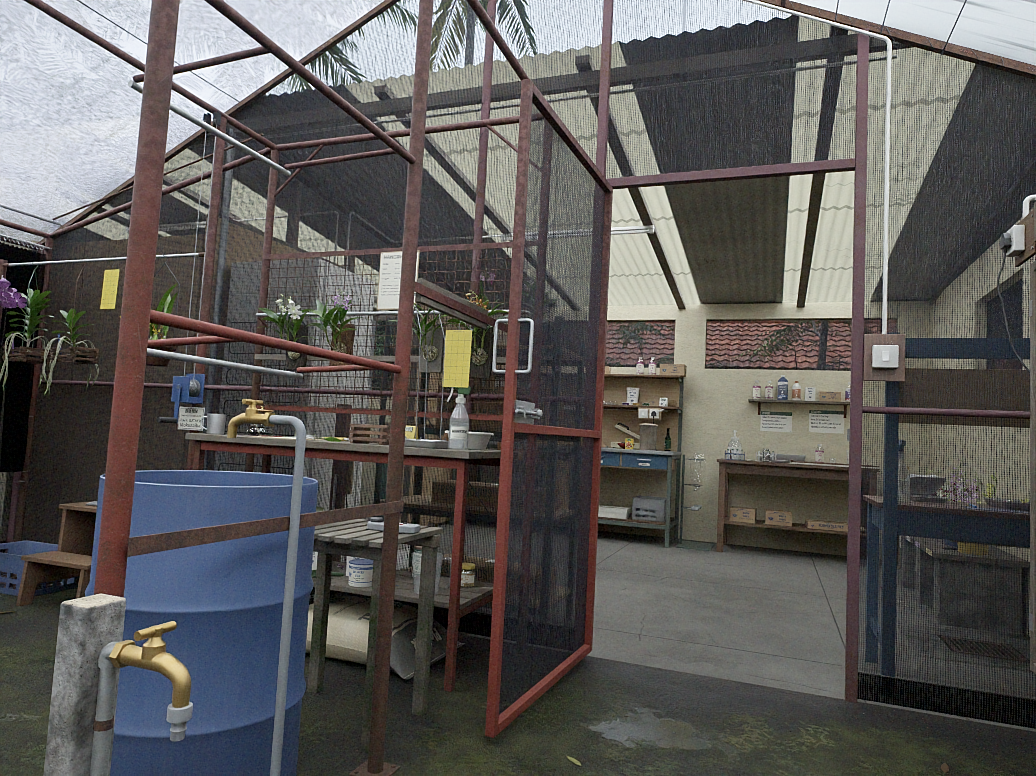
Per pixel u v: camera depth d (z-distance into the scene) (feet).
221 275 12.822
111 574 3.542
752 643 10.773
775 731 7.448
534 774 6.205
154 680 4.670
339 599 9.706
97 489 13.445
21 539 13.393
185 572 4.741
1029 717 7.943
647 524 20.527
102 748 2.853
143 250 3.669
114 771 4.645
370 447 8.641
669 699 8.218
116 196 13.878
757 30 10.031
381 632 6.121
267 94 12.798
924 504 8.516
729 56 9.848
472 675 8.660
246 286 12.594
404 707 7.546
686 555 19.057
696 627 11.541
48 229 14.285
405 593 8.668
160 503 4.755
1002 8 7.806
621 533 22.902
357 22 12.031
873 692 8.524
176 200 18.237
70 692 2.834
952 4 8.121
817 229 16.539
